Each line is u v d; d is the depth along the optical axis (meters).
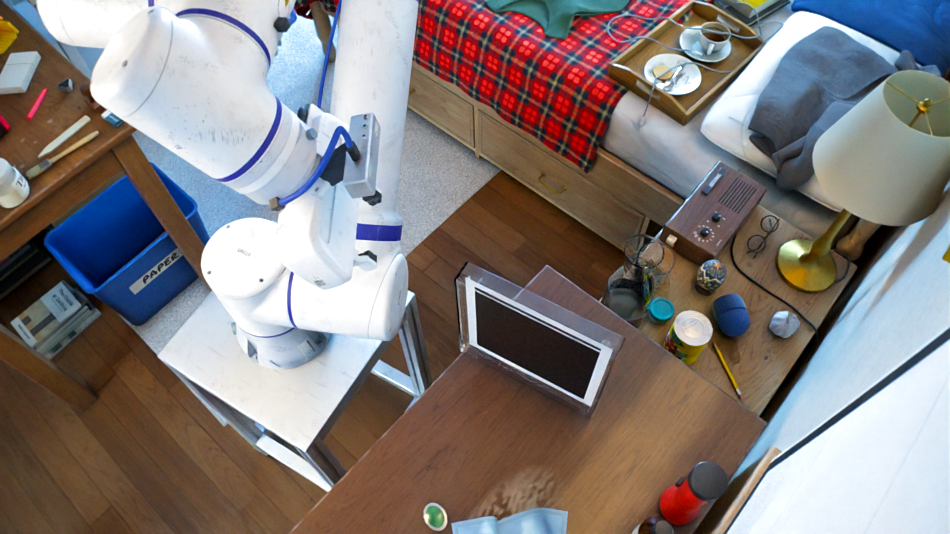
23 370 1.761
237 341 1.385
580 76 1.926
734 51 1.959
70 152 1.536
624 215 2.121
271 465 1.963
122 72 0.530
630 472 1.092
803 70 1.737
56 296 2.162
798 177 1.582
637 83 1.893
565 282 1.271
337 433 2.009
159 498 1.915
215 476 1.948
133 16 0.576
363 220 1.127
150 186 1.758
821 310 1.454
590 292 2.234
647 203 1.998
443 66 2.214
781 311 1.416
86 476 1.948
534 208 2.406
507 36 2.017
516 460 1.106
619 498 1.072
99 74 0.556
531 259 2.301
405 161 2.516
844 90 1.708
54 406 2.059
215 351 1.375
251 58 0.613
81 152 1.535
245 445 1.993
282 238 0.683
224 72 0.586
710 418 1.135
